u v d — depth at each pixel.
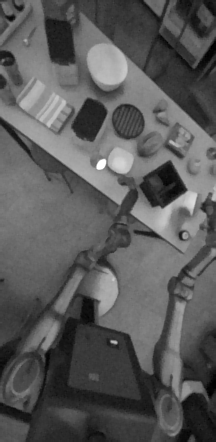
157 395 0.427
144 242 1.502
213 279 1.671
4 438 0.582
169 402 0.415
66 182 1.115
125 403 0.364
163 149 0.710
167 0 0.872
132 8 1.459
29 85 0.569
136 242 1.485
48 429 0.309
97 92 0.645
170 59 1.408
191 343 1.620
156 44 1.513
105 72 0.640
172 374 0.461
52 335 0.426
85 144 0.572
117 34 1.431
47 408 0.308
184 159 0.733
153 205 0.676
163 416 0.397
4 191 1.248
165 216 0.714
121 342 0.567
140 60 1.480
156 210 0.705
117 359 0.482
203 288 1.646
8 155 1.252
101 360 0.453
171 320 0.565
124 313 1.465
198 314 1.635
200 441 1.089
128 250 1.469
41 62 0.599
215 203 0.585
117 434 0.339
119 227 0.442
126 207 0.438
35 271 1.300
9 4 0.529
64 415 0.315
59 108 0.599
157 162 0.704
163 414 0.400
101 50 0.585
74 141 0.611
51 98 0.593
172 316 0.573
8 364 0.363
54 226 1.329
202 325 1.647
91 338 0.524
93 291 1.147
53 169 0.883
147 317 1.515
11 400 0.313
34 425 0.310
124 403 0.363
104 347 0.508
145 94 0.689
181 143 0.690
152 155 0.698
